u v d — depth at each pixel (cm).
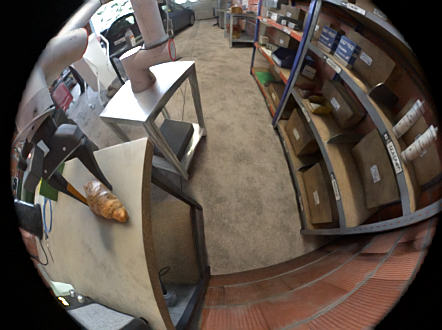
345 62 37.8
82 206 19.7
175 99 153.8
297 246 93.7
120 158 24.8
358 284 21.0
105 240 17.7
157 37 32.6
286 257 90.5
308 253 87.8
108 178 22.9
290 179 116.4
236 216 104.5
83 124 148.2
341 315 11.7
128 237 18.7
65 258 11.9
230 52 212.7
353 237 72.5
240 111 145.2
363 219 49.6
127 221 19.9
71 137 9.7
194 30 315.3
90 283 11.8
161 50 38.7
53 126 7.0
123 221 18.3
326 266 52.2
